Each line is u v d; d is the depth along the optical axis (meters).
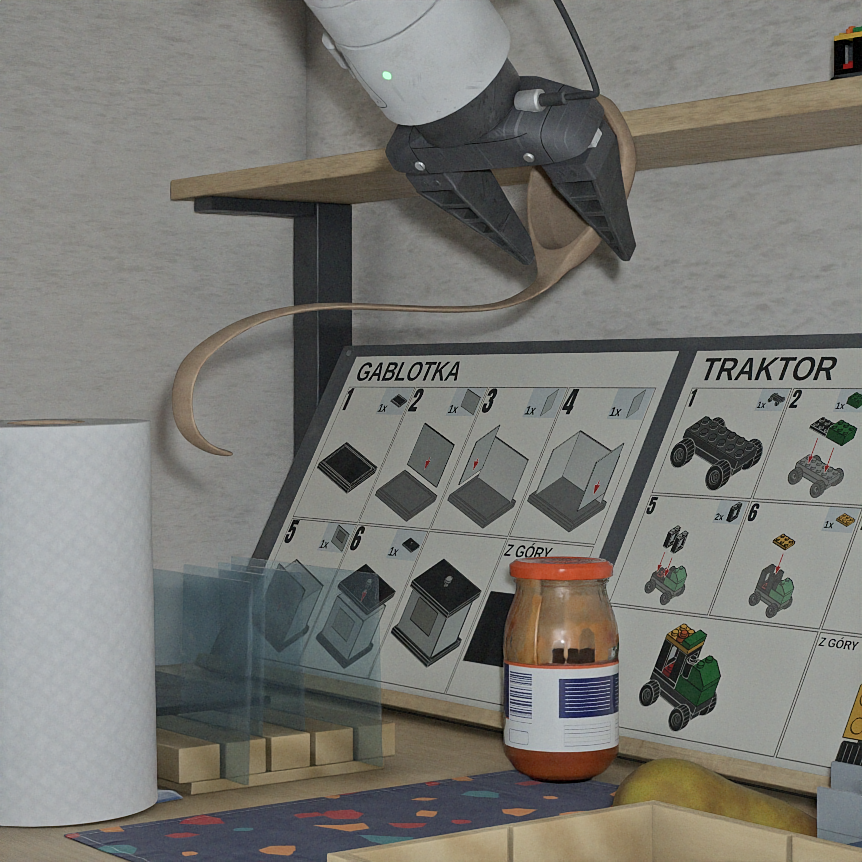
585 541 1.554
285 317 2.070
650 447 1.551
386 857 0.934
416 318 1.940
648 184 1.689
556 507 1.598
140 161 1.969
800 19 1.556
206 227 2.014
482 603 1.608
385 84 1.011
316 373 1.938
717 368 1.537
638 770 1.084
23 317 1.900
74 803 1.215
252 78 2.041
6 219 1.888
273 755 1.344
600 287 1.737
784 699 1.336
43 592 1.206
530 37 1.804
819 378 1.453
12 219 1.892
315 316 1.938
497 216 1.132
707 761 1.346
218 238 2.022
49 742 1.210
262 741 1.339
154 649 1.273
